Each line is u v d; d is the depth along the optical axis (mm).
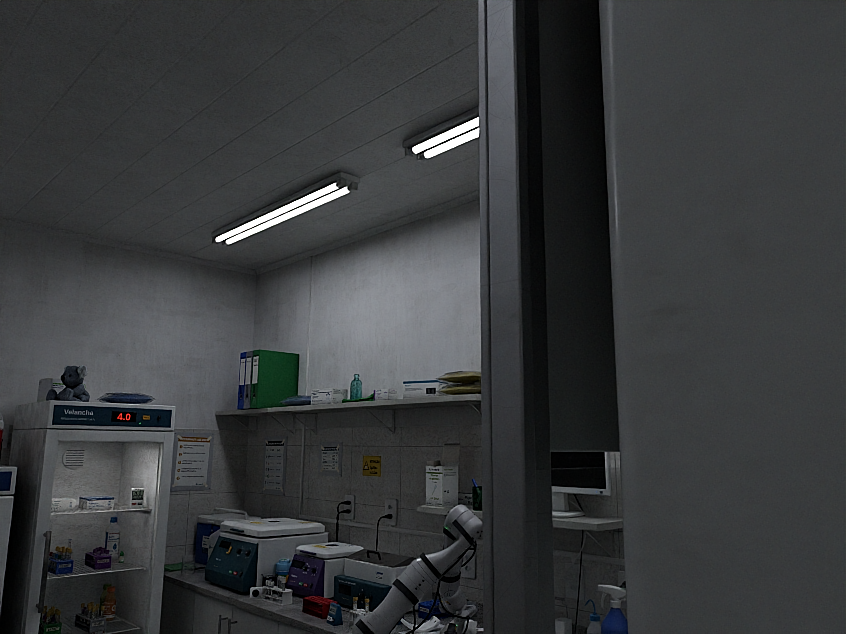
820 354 132
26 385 3645
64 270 3852
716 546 141
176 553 4079
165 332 4211
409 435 3362
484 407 201
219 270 4521
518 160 205
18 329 3653
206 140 2701
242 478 4439
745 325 143
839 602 124
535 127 235
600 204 268
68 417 3158
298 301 4276
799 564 130
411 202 3369
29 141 2722
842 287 131
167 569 3808
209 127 2590
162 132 2634
